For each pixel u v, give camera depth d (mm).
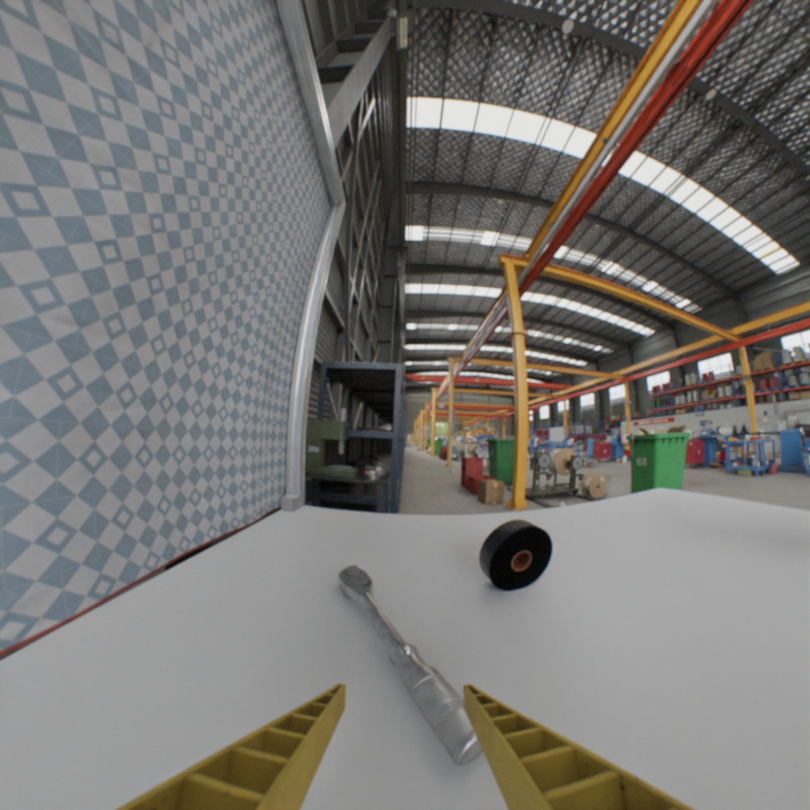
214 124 172
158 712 55
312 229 632
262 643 139
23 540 62
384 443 8139
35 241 64
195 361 288
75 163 69
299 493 601
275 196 394
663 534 309
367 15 1933
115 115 77
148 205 140
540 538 271
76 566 92
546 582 265
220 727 61
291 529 445
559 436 9249
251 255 380
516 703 95
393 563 354
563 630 163
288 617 186
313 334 668
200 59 112
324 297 3831
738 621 91
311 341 658
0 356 57
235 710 74
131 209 124
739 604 105
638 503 537
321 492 1805
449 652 158
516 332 3512
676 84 595
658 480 1785
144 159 116
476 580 297
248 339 426
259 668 112
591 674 103
